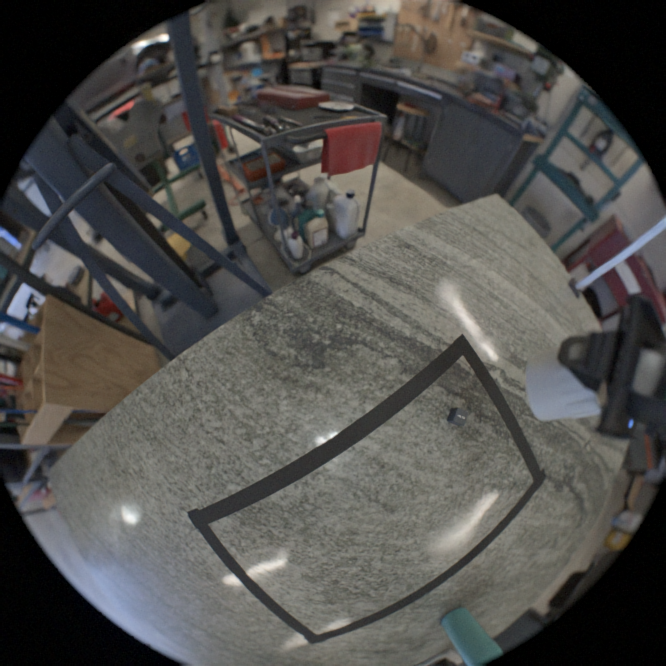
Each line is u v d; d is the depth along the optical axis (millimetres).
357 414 338
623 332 59
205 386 343
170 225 444
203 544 246
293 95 534
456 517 275
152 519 248
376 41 963
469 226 484
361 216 1452
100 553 173
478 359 368
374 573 241
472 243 463
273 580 231
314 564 249
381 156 1797
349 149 530
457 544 254
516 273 443
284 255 1098
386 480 303
